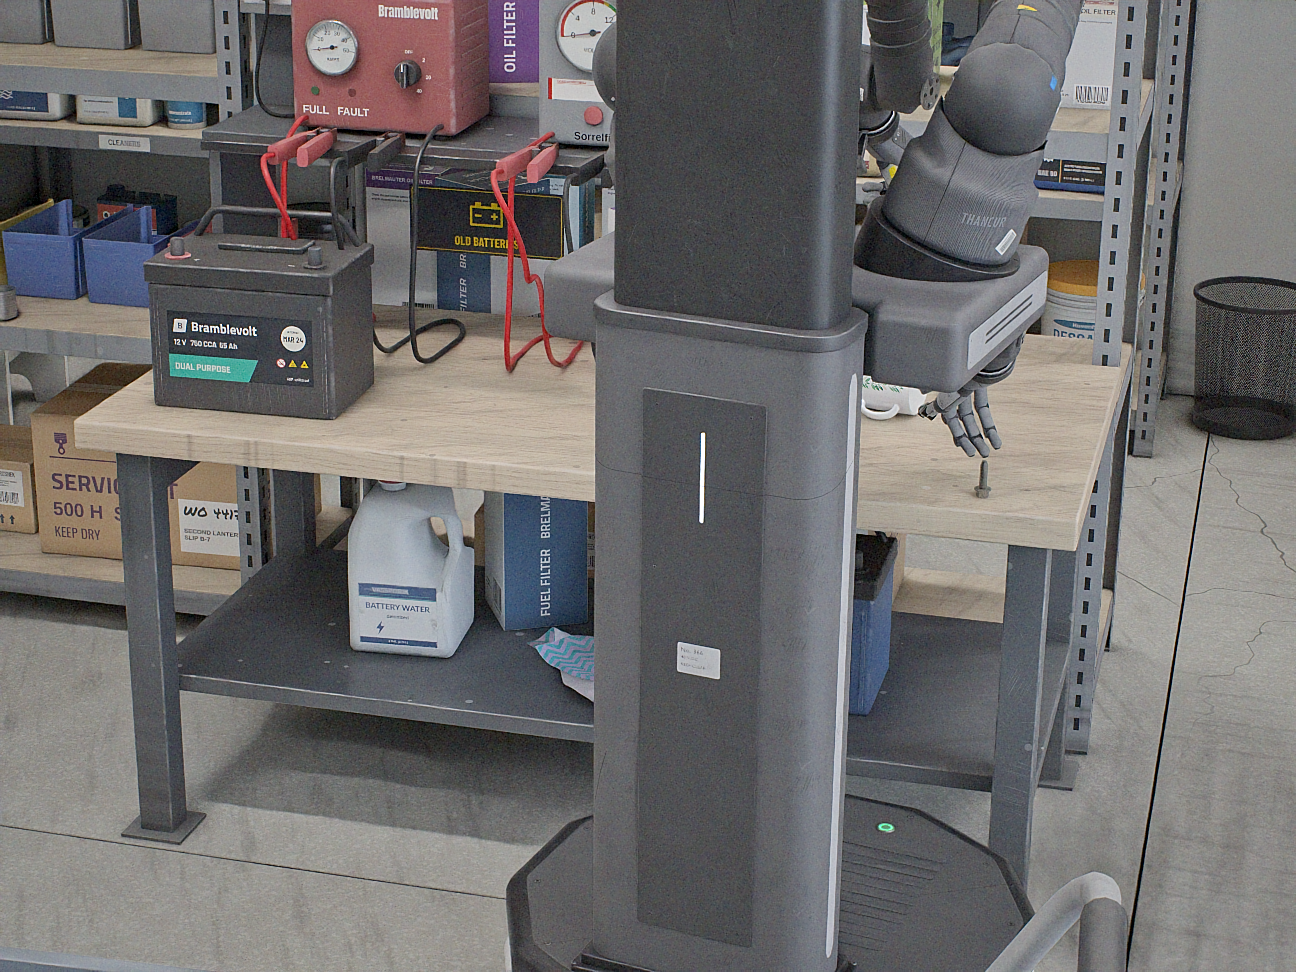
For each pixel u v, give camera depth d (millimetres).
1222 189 5245
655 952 2615
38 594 4123
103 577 4091
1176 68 4752
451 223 3687
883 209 2517
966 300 2411
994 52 2431
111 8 3911
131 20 3941
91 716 3822
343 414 3262
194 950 3173
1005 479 3057
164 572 3347
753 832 2515
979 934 2737
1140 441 5015
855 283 2464
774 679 2451
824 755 2483
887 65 2893
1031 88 2417
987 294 2442
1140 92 3410
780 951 2549
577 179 3206
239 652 3506
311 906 3284
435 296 3892
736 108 2296
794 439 2360
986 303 2427
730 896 2550
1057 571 3542
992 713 3348
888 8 2834
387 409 3284
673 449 2415
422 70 3412
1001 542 2958
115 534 4148
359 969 3136
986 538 2961
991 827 3135
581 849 2911
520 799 3582
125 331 3945
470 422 3238
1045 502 2982
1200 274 5317
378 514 3431
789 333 2328
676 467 2420
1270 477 4926
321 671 3448
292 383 3227
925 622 3639
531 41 3684
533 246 3666
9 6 3961
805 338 2321
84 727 3785
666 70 2313
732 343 2356
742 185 2318
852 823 2981
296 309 3191
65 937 3198
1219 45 5149
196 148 5331
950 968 2669
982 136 2436
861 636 3291
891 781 3651
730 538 2420
